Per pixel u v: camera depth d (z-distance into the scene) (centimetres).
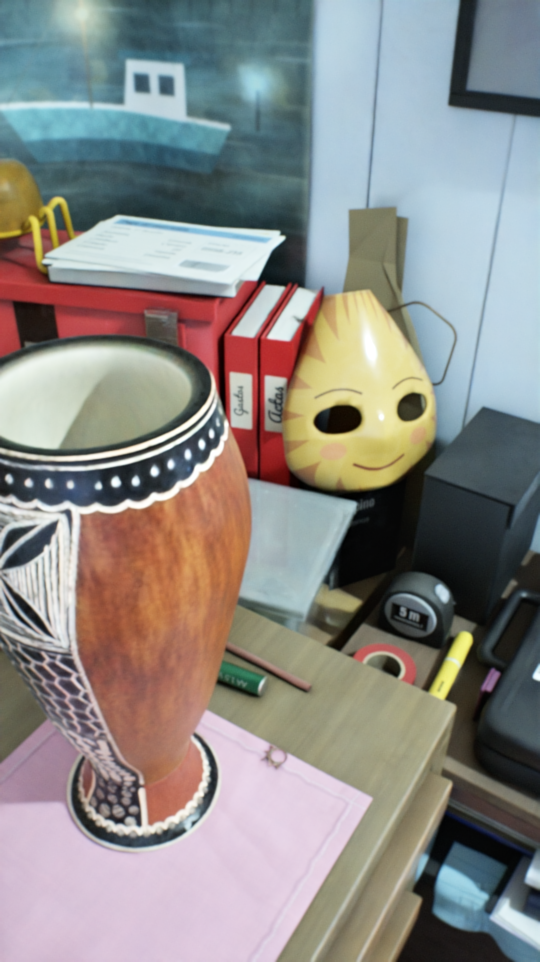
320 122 82.6
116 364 37.6
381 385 78.5
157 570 31.3
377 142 80.4
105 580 30.7
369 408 78.5
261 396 82.7
